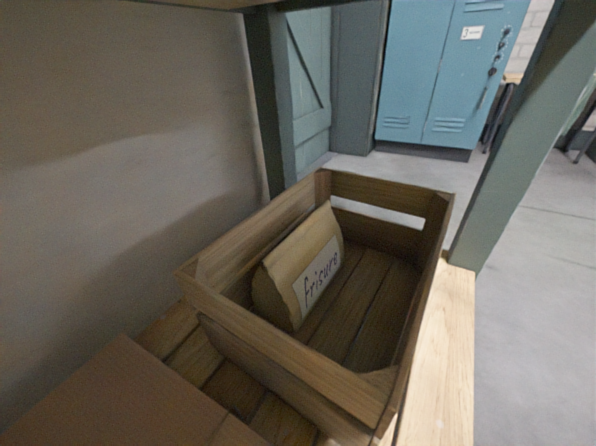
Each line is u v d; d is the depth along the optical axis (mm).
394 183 474
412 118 1512
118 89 381
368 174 1473
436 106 1419
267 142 622
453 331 429
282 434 325
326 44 1389
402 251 549
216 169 592
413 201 472
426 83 1383
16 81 292
